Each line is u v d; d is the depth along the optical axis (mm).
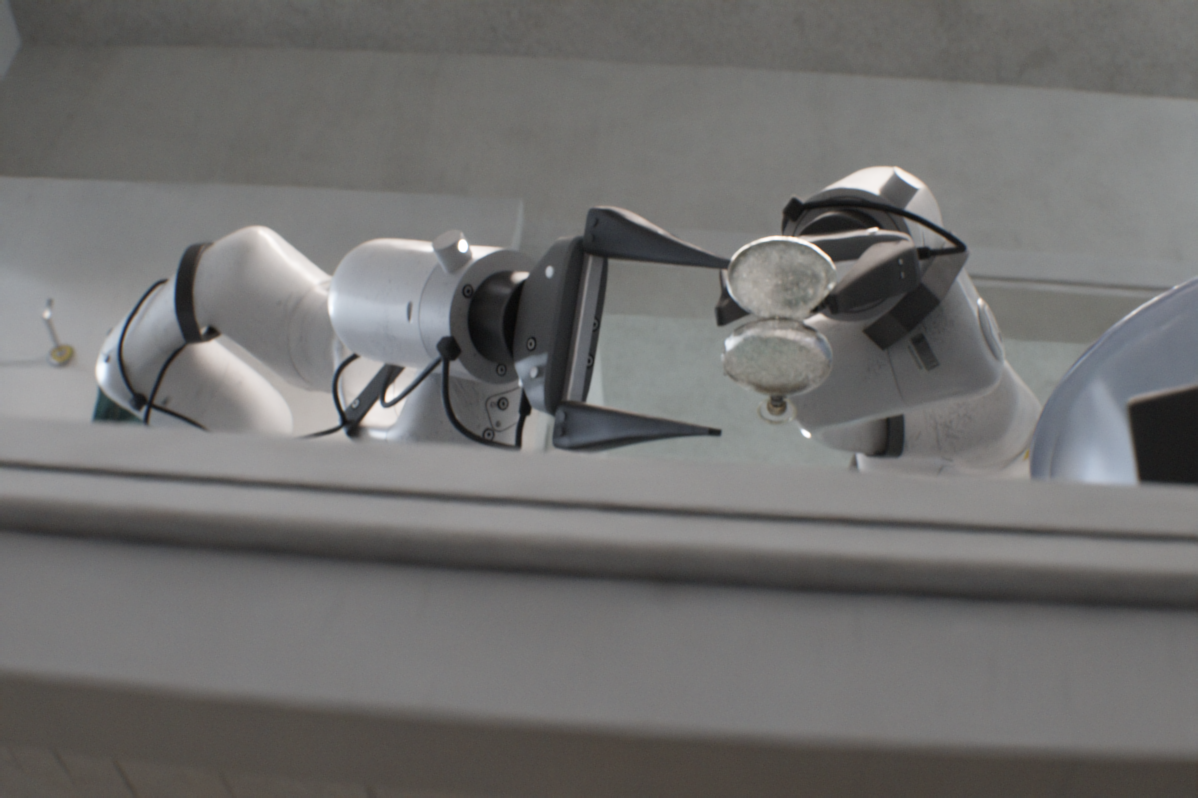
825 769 293
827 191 871
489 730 292
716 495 309
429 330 875
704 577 308
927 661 296
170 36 2430
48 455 318
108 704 301
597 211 822
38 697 303
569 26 2357
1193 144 2275
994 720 287
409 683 295
